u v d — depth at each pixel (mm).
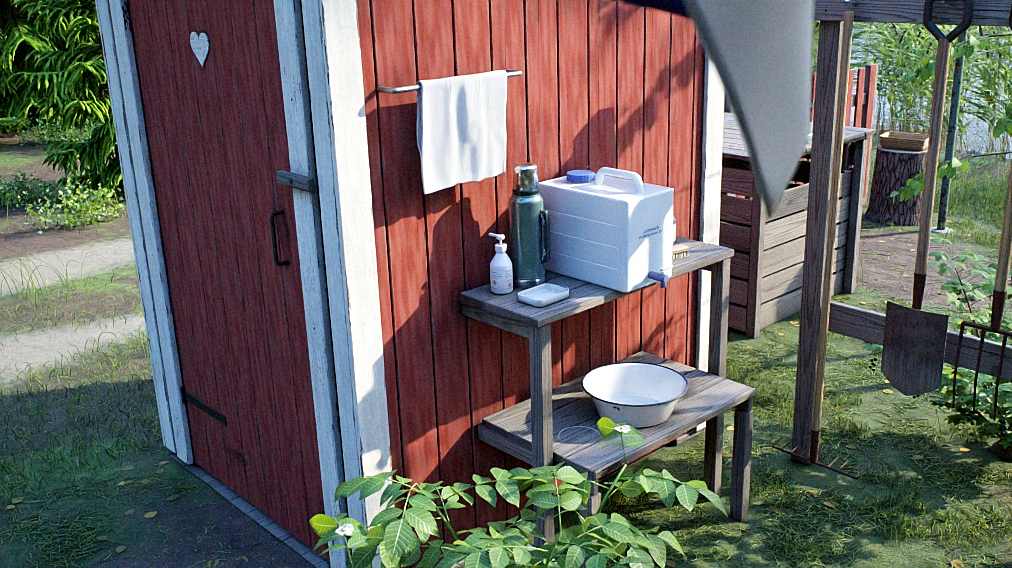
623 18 3046
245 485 3364
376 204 2570
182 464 3709
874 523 3210
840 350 4572
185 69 2962
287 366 2928
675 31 3223
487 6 2676
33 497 3525
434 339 2806
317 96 2431
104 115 10805
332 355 2711
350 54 2400
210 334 3283
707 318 3663
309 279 2662
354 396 2641
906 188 3852
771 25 418
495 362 2989
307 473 2998
